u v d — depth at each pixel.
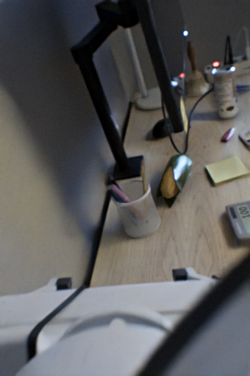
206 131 1.031
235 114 1.035
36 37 0.749
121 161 0.970
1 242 0.532
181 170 0.838
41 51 0.759
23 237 0.586
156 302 0.193
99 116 0.897
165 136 1.067
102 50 1.177
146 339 0.111
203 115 1.105
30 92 0.685
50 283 0.257
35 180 0.648
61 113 0.800
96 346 0.107
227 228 0.729
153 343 0.110
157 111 1.221
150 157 1.017
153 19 0.532
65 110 0.823
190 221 0.775
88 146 0.922
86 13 1.081
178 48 0.769
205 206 0.797
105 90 1.140
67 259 0.717
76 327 0.157
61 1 0.911
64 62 0.864
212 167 0.879
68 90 0.858
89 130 0.948
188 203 0.821
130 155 1.058
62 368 0.102
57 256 0.681
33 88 0.699
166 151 1.015
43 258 0.633
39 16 0.779
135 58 1.213
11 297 0.215
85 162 0.886
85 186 0.862
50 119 0.744
